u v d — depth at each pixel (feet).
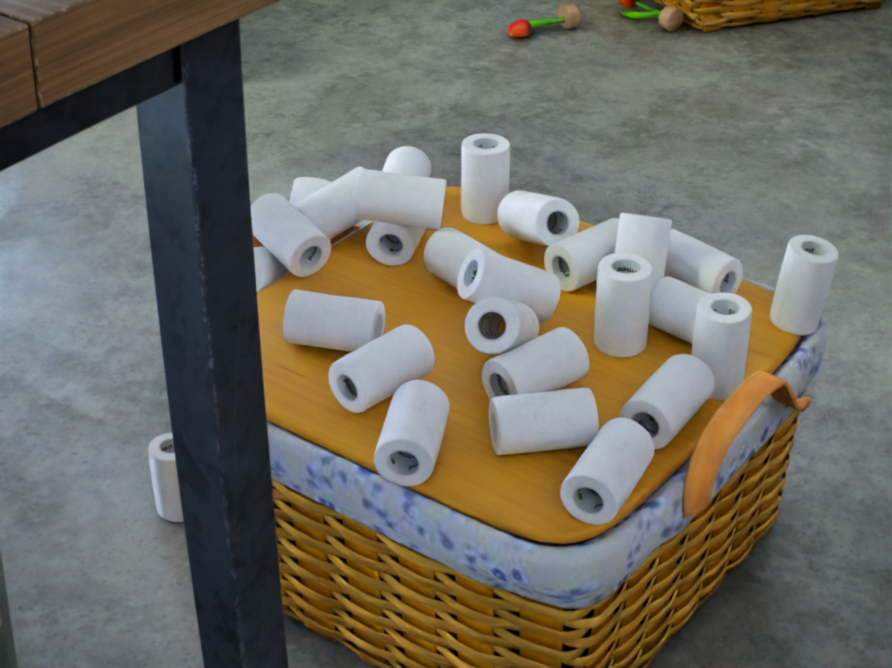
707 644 4.437
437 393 3.919
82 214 6.560
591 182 6.770
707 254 4.453
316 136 7.147
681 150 7.032
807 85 7.652
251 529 3.008
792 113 7.376
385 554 4.066
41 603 4.575
